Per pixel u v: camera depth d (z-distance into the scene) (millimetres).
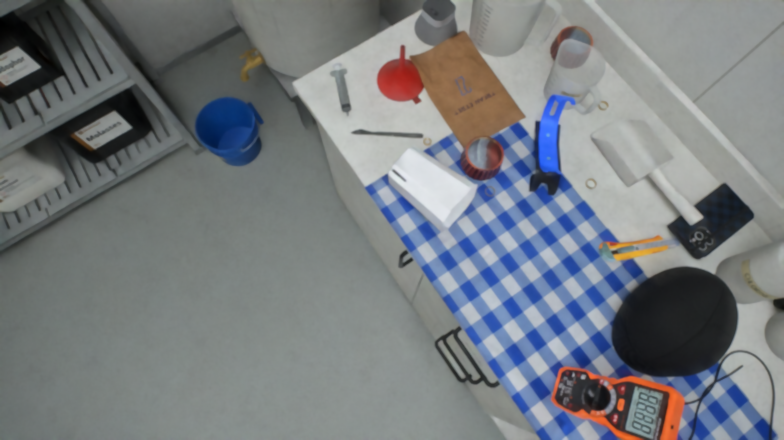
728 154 933
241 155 1873
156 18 1860
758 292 841
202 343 1763
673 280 807
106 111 1637
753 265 832
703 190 988
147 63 1970
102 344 1765
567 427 856
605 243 938
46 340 1771
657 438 704
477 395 1507
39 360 1750
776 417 856
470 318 916
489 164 1001
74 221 1910
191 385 1719
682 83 963
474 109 1049
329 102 1060
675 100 974
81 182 1809
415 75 1044
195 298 1812
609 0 1007
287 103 2057
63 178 1792
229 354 1750
